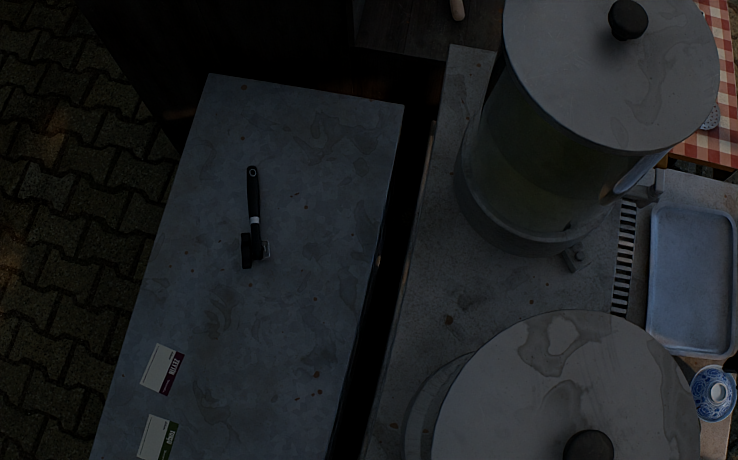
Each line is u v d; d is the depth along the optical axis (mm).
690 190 1174
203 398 1147
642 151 523
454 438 470
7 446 2034
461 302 894
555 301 867
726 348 1038
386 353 1192
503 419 463
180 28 1437
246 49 1448
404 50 1253
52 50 2574
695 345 1064
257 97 1343
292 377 1132
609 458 404
